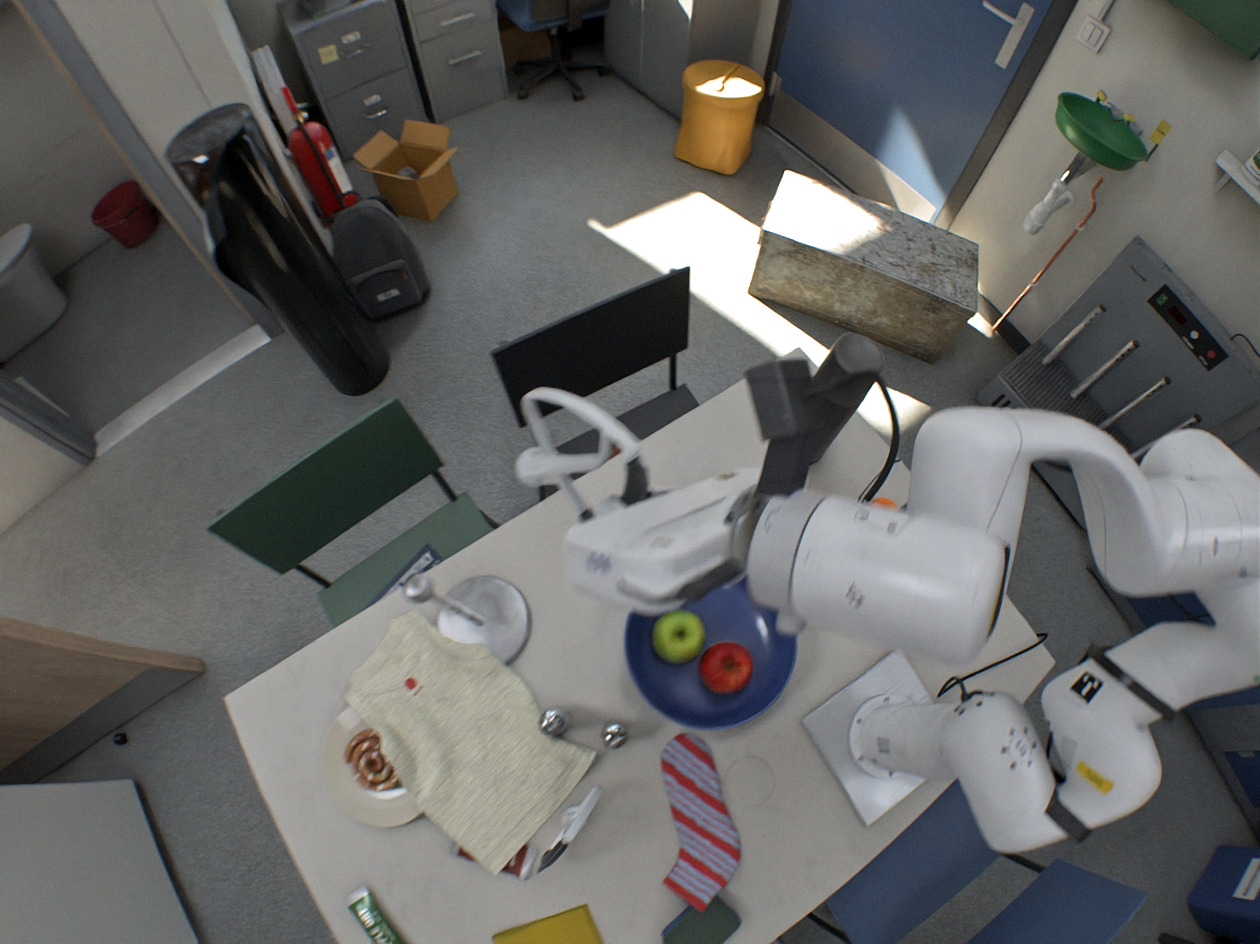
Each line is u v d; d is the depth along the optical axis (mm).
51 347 1855
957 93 1561
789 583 286
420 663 749
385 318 1899
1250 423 1180
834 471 901
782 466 305
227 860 1129
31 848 699
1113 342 1466
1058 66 1206
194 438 1679
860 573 259
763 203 2220
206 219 916
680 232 2119
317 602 1472
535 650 768
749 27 2092
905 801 682
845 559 266
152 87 956
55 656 842
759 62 2245
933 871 853
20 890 609
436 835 650
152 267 2049
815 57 1973
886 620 251
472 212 2150
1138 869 1140
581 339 967
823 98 2080
